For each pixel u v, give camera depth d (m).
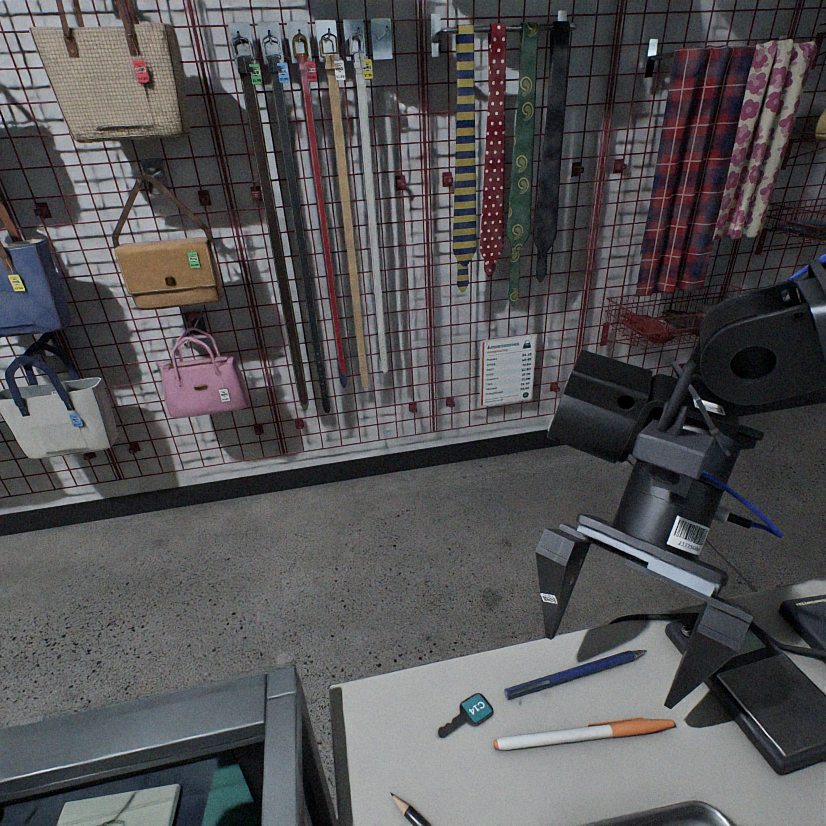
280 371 1.913
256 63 1.450
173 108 1.296
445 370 2.051
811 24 1.694
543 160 1.582
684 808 0.356
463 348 2.019
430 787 0.391
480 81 1.549
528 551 1.810
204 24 1.386
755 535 1.823
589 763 0.400
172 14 1.363
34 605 1.710
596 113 1.695
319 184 1.533
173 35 1.268
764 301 0.333
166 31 1.230
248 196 1.609
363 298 1.841
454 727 0.426
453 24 1.498
